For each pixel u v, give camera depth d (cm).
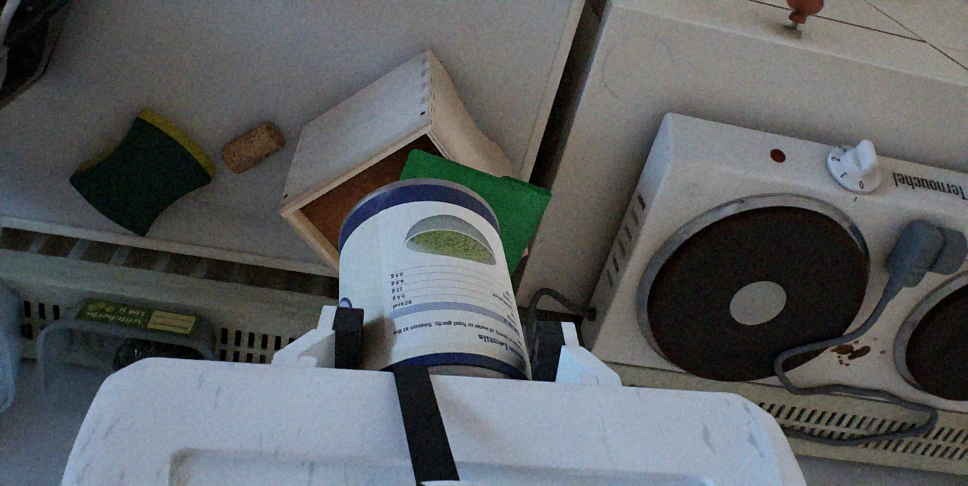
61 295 63.6
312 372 23.9
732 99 63.4
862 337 70.5
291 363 25.3
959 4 101.8
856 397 76.4
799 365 69.6
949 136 66.6
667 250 63.1
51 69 58.8
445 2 57.8
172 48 58.5
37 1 50.4
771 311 66.2
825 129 65.4
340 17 57.9
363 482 20.7
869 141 61.5
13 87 52.3
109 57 58.5
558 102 69.7
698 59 61.3
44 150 62.4
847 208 62.5
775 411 76.6
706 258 62.3
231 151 61.3
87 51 58.2
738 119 64.4
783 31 65.9
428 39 59.3
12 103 60.1
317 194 51.5
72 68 58.8
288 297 68.9
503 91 62.0
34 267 64.4
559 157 66.1
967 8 100.7
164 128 60.5
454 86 61.5
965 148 67.3
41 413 65.3
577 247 70.6
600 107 63.1
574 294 73.6
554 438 22.6
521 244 53.2
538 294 71.9
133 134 59.2
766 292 65.0
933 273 66.8
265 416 22.1
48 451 62.5
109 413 21.5
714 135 61.3
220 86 60.3
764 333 67.2
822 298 65.4
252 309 66.2
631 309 67.0
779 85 63.0
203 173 61.7
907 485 83.6
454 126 54.3
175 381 22.9
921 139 66.6
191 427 21.4
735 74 62.2
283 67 59.8
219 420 21.7
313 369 24.1
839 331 67.6
